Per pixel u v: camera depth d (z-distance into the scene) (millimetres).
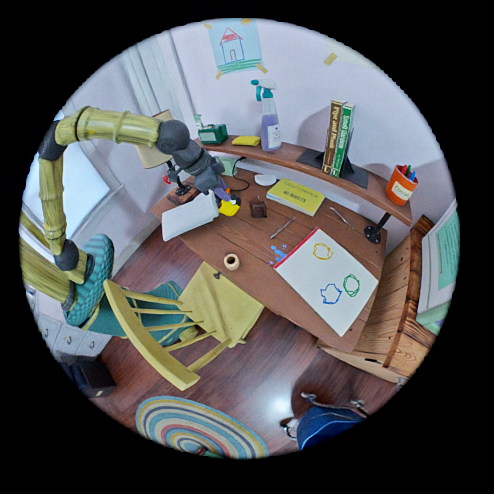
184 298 719
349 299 328
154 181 1413
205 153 295
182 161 270
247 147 493
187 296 723
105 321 407
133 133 188
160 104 876
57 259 241
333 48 114
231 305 668
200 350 916
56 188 165
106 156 869
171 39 217
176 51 293
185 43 245
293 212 535
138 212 1424
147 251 1522
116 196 1125
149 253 1501
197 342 954
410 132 154
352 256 401
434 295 131
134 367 823
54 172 139
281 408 572
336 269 384
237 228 536
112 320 438
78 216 871
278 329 931
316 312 340
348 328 292
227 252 489
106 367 773
